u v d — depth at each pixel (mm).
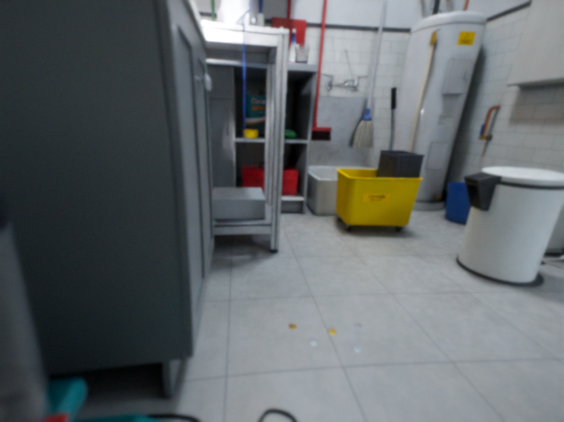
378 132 2428
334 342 851
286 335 868
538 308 1076
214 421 632
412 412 672
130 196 525
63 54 449
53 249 537
